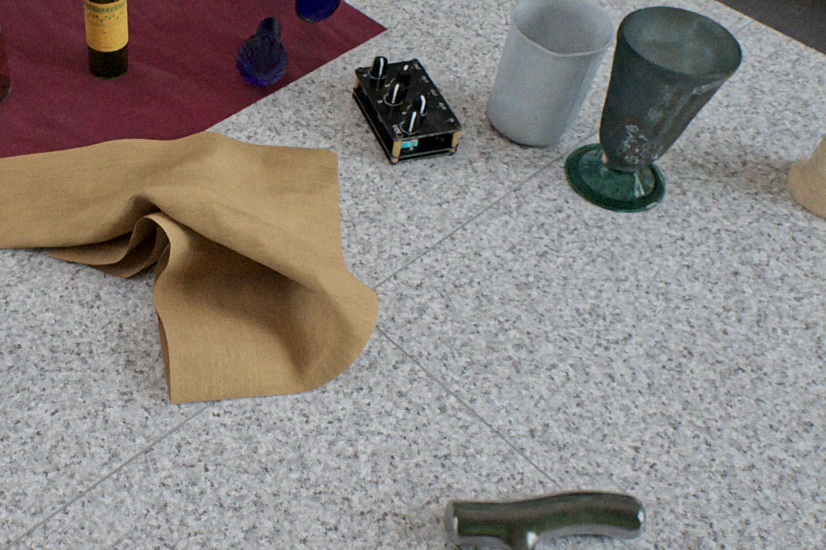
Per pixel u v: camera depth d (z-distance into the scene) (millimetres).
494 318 645
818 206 705
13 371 618
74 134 768
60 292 661
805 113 781
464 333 636
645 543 539
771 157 747
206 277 662
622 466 571
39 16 874
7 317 647
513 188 726
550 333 636
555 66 693
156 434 587
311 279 597
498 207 713
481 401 602
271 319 639
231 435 586
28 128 773
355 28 859
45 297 659
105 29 775
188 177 662
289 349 622
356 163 745
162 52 838
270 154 747
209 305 648
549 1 733
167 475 569
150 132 769
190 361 603
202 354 605
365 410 598
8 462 575
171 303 649
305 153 746
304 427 590
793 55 832
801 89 801
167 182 648
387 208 713
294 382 610
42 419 595
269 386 604
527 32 750
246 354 609
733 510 552
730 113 782
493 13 875
